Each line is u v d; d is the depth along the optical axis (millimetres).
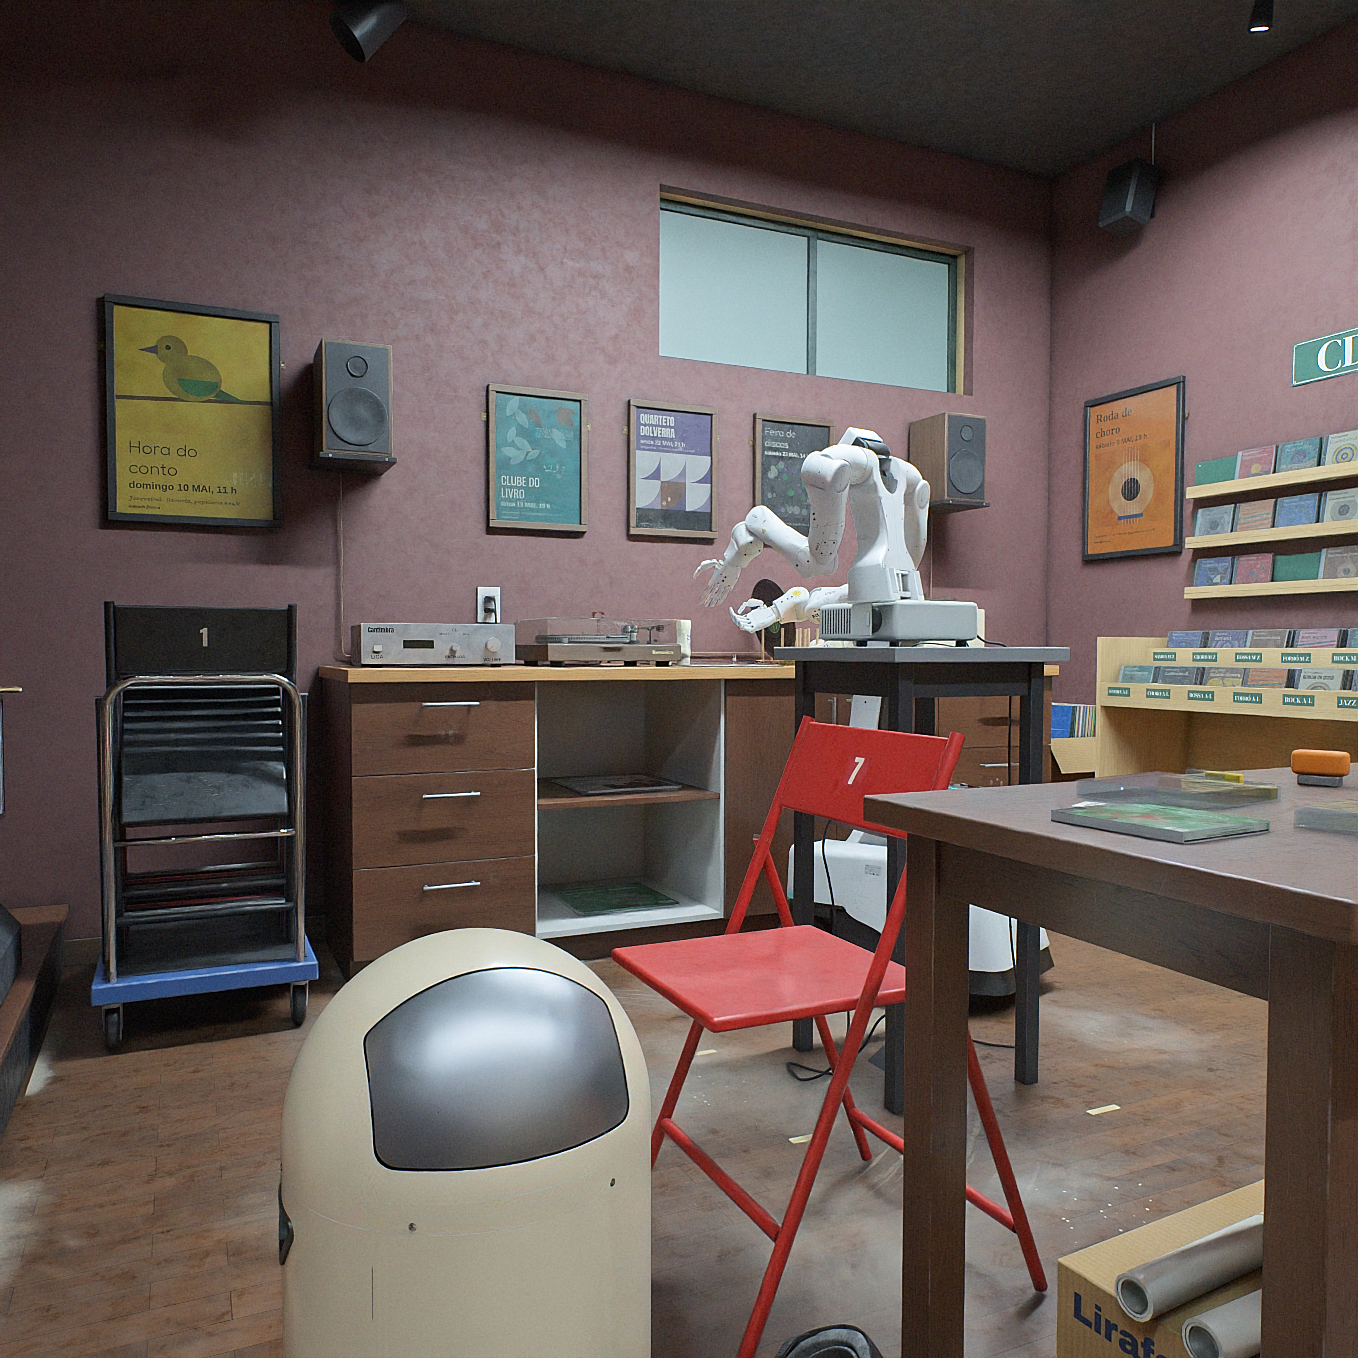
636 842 3801
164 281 3120
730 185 3877
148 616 2374
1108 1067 2346
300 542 3301
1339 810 1105
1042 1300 1505
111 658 2361
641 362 3755
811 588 4079
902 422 4229
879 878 2778
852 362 4266
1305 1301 774
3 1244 1640
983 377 4390
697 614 3880
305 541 3307
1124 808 1045
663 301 3915
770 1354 1389
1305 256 3503
